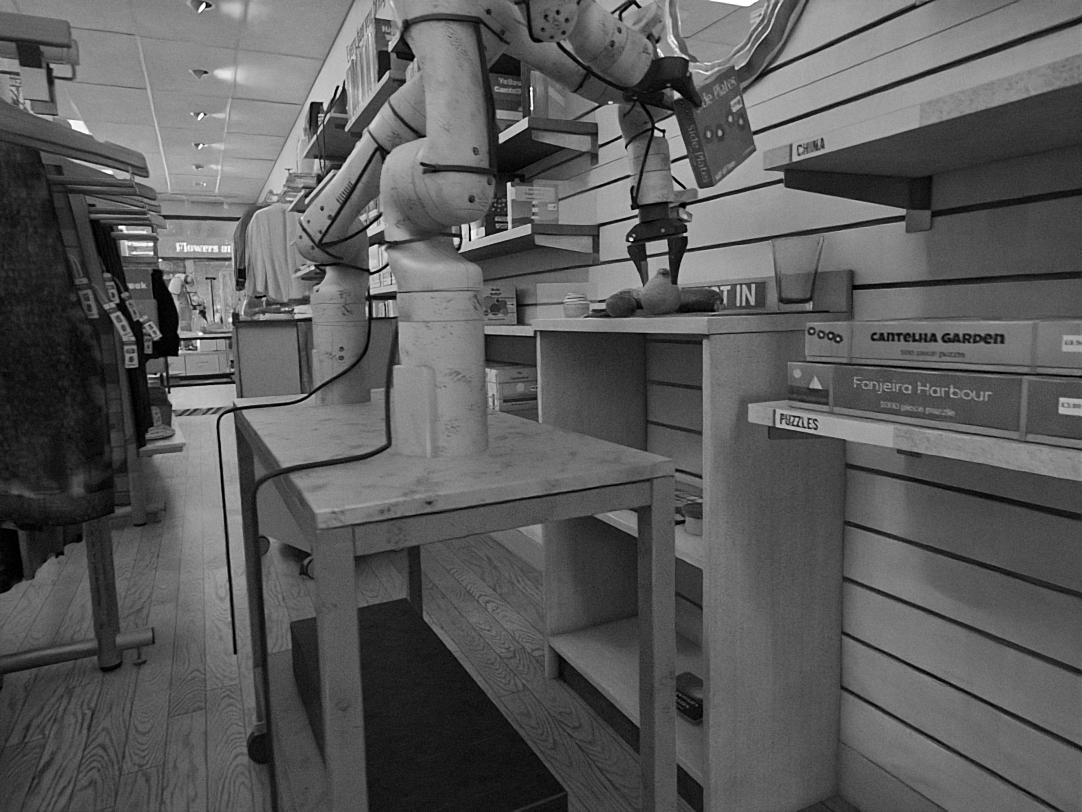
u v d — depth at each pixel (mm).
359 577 2414
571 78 1124
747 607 1155
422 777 864
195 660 1863
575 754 1420
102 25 4560
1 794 1364
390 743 934
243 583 2394
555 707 1589
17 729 1578
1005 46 952
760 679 1182
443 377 731
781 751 1219
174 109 6348
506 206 2152
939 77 1022
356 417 1056
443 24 683
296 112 6518
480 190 718
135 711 1631
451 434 739
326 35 4772
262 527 2621
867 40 1122
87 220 1197
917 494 1101
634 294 1596
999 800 1026
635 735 1417
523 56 1127
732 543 1128
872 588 1205
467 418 745
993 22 952
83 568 2595
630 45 1004
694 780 1248
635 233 1252
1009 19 934
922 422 769
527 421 970
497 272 2553
